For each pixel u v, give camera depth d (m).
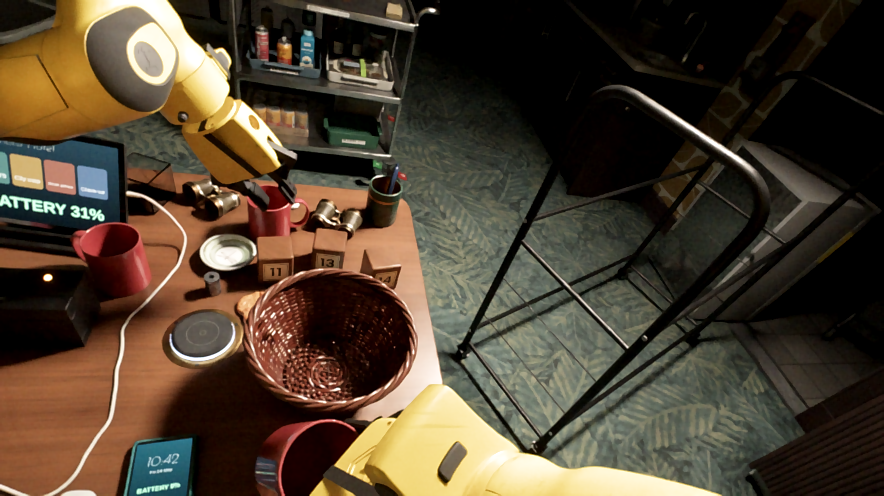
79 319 0.666
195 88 0.532
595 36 2.889
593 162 2.933
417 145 3.062
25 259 0.765
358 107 2.492
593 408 1.938
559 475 0.228
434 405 0.252
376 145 2.429
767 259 1.590
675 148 2.962
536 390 1.928
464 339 1.848
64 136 0.473
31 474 0.565
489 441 0.261
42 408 0.618
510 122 3.669
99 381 0.660
